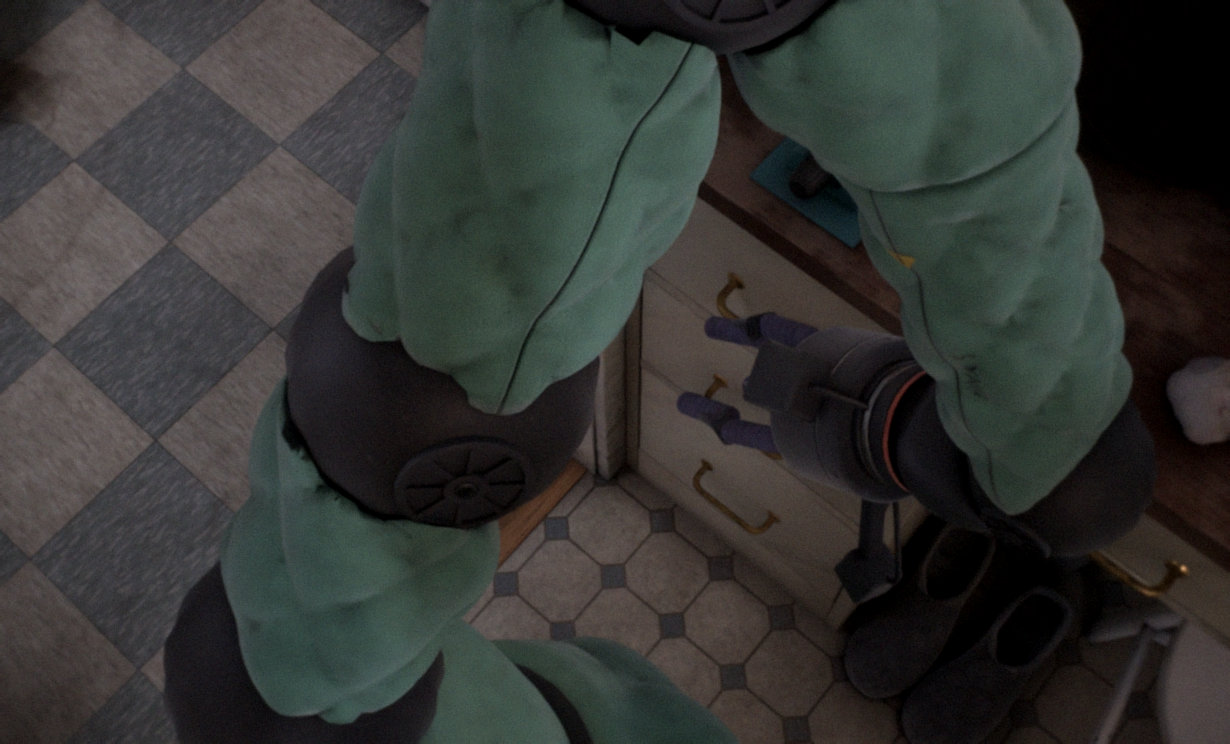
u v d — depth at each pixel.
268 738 0.509
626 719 0.710
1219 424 0.894
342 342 0.406
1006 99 0.359
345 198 2.035
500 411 0.399
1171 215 1.003
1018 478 0.520
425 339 0.383
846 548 1.469
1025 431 0.489
